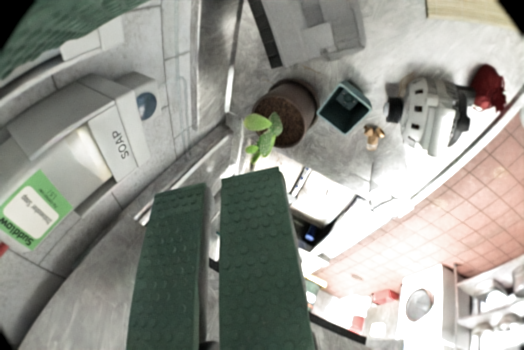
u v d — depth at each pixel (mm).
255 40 452
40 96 173
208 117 564
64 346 214
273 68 449
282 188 78
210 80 478
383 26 322
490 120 323
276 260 61
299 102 415
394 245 2030
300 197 1001
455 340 1269
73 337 228
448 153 426
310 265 1171
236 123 669
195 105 488
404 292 2206
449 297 1655
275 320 51
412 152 474
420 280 2065
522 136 802
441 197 1406
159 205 85
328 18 341
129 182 422
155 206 86
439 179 474
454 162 427
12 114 147
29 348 181
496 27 203
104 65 239
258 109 459
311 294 3264
